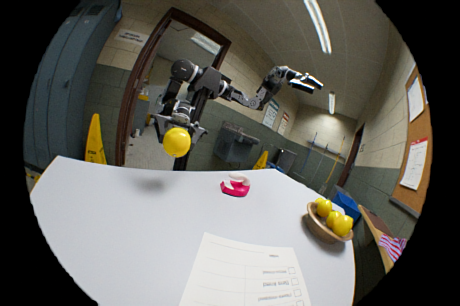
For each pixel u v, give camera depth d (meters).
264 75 1.929
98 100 0.635
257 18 0.951
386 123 0.397
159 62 3.108
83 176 0.118
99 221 0.081
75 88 0.287
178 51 2.536
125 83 0.784
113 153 0.921
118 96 0.785
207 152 1.794
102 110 0.705
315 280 0.072
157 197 0.218
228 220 0.237
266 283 0.090
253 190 0.426
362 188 0.664
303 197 0.487
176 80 0.453
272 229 0.237
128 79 0.787
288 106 2.921
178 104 0.360
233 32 1.221
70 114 0.313
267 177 0.625
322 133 2.771
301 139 3.278
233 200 0.324
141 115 2.318
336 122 2.437
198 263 0.114
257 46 1.565
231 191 0.343
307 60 1.376
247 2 0.695
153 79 3.262
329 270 0.083
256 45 1.545
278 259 0.144
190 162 1.664
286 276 0.100
